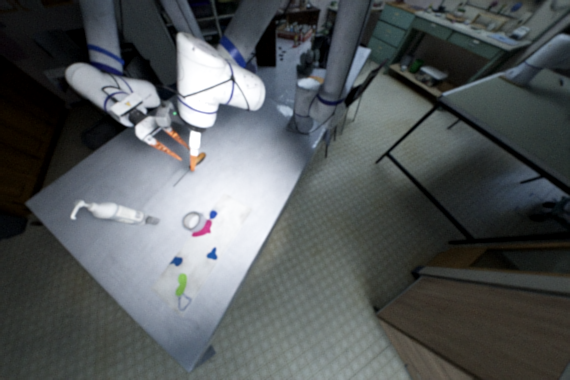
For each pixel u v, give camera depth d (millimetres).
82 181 830
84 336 1040
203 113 343
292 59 1566
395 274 1267
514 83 1151
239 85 343
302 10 2441
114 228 706
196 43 258
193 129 389
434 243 1390
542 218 1434
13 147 1466
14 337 1021
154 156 920
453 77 2412
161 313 557
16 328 1046
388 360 1008
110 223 718
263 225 726
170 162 898
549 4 1491
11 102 1589
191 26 641
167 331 532
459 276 929
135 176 849
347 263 1309
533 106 1014
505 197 1635
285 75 1398
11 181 1363
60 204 761
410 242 1394
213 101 335
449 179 1742
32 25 1599
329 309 1151
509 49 1569
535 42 1662
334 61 541
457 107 985
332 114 721
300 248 1366
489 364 499
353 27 436
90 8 415
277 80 1352
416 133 2113
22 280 1194
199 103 319
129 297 578
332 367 993
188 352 506
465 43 1841
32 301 1128
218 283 609
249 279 1245
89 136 995
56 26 1681
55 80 1583
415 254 1344
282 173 867
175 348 510
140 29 1849
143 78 1574
